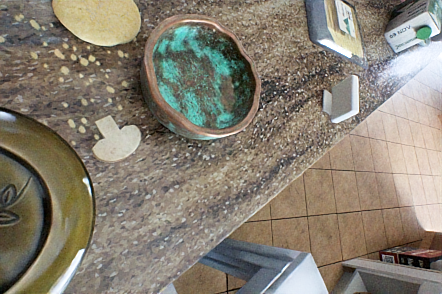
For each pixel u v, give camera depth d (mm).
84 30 228
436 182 2789
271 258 344
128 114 241
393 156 2375
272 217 1420
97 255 201
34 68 207
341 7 473
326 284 1526
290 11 430
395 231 2090
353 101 378
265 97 347
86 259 196
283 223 1453
